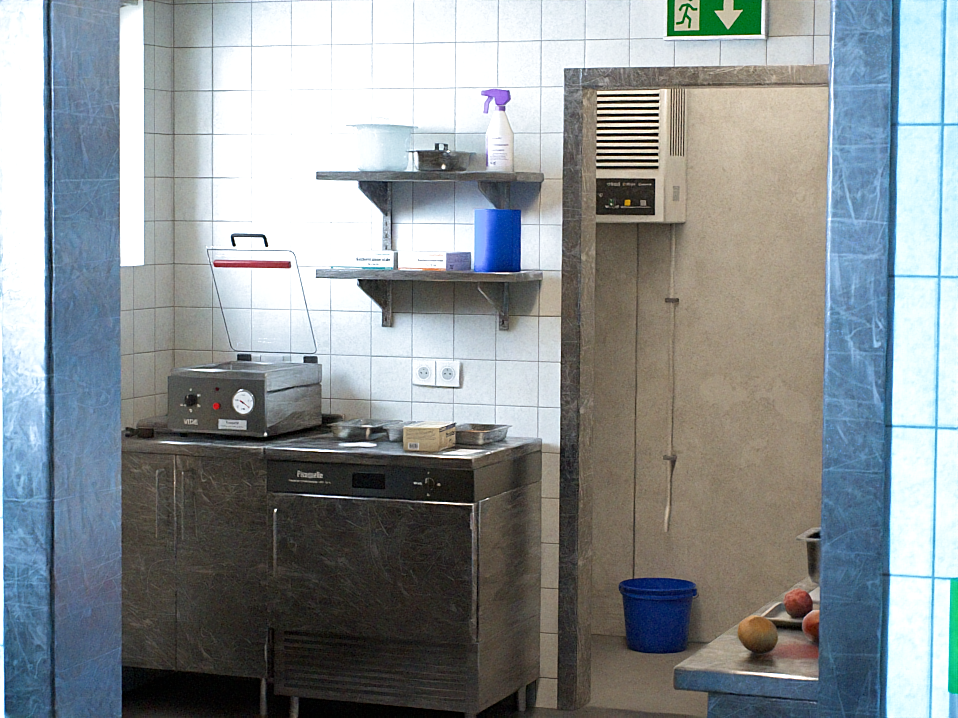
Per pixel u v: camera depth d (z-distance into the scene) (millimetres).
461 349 7666
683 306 8729
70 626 2689
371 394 7792
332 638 7244
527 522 7457
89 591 2727
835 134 2290
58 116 2630
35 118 2614
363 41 7727
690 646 8707
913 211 2279
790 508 8627
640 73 7378
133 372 7805
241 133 7908
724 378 8688
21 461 2647
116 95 2752
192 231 7997
